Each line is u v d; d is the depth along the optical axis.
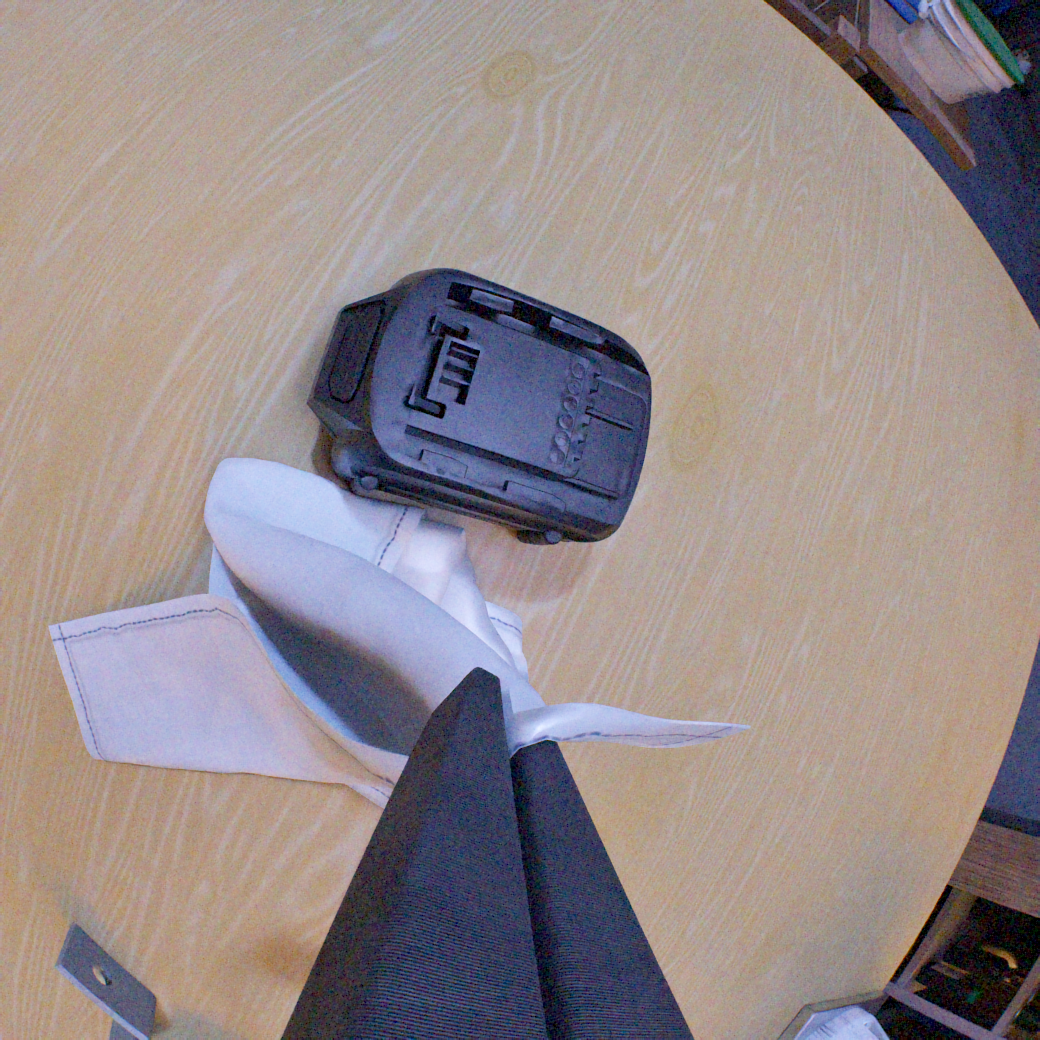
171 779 0.224
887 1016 1.593
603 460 0.236
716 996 0.325
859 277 0.370
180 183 0.228
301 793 0.244
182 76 0.224
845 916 0.370
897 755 0.380
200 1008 0.214
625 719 0.084
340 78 0.253
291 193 0.247
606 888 0.060
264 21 0.237
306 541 0.166
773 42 0.365
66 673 0.209
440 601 0.255
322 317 0.253
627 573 0.298
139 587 0.224
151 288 0.226
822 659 0.345
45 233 0.204
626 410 0.240
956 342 0.419
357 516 0.237
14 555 0.203
